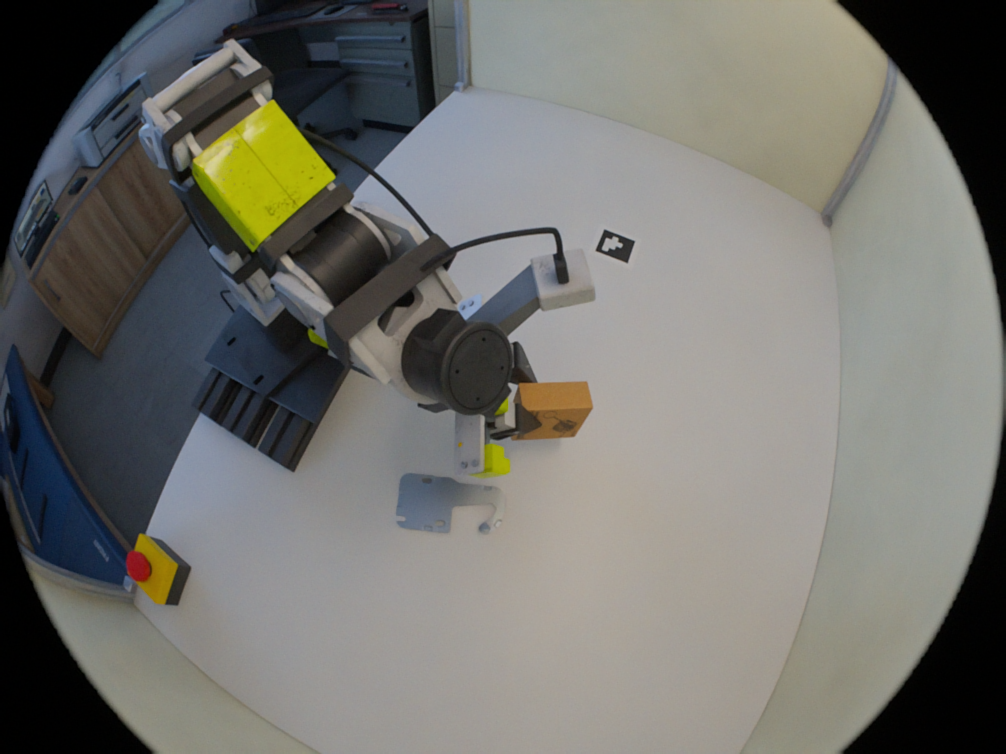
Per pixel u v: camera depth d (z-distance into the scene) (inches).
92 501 34.36
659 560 18.48
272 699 15.04
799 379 22.33
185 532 18.29
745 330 23.59
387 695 15.75
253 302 16.52
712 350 22.98
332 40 82.46
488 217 26.59
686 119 28.75
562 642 17.01
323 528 18.93
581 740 14.83
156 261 66.32
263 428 20.53
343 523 19.08
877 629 10.14
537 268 11.50
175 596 16.24
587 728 15.11
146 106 6.50
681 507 19.50
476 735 15.02
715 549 18.58
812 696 11.65
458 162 28.92
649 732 14.80
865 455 17.25
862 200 22.24
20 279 37.62
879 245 19.58
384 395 21.71
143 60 43.96
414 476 19.88
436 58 60.76
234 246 13.87
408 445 20.69
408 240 10.81
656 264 25.33
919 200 13.97
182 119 7.17
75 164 42.86
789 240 27.04
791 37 17.17
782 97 22.35
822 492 19.48
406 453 20.53
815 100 20.67
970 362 9.15
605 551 18.72
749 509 19.33
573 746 14.70
